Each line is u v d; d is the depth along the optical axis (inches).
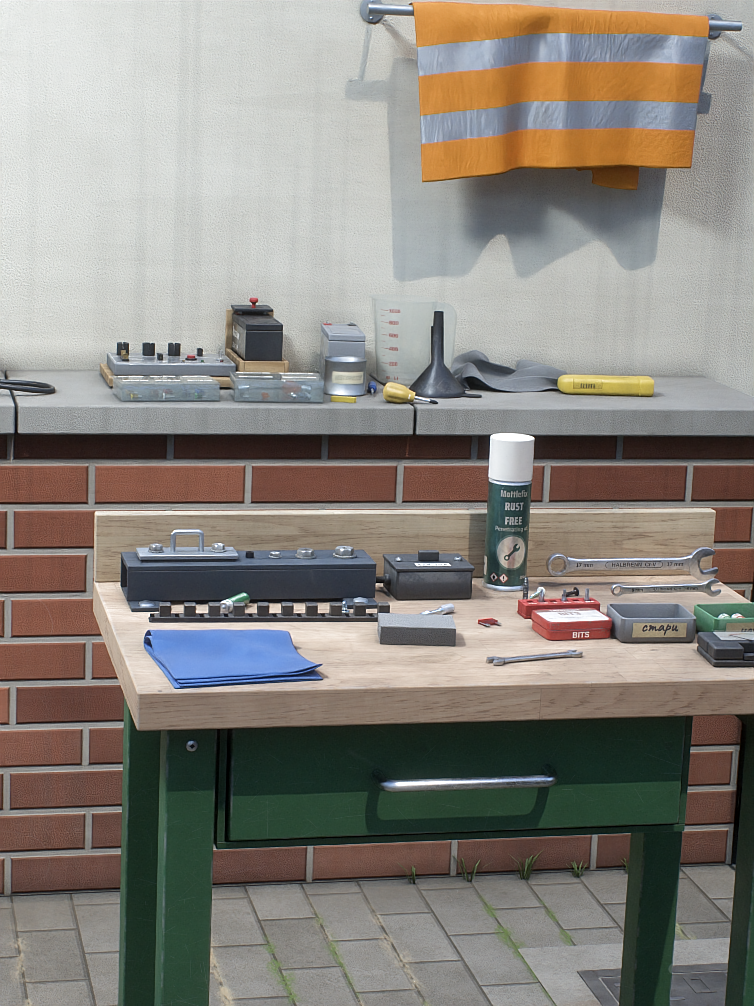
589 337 160.95
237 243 153.81
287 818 86.56
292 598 96.08
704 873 155.19
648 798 89.84
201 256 153.45
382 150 154.70
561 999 133.30
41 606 142.03
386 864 151.11
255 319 149.24
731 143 160.25
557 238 158.85
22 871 145.46
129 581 94.31
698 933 144.43
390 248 156.29
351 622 93.36
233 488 143.20
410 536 101.13
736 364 163.92
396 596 97.40
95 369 153.46
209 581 95.09
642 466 149.16
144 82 150.11
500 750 87.96
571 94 152.31
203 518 98.80
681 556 104.31
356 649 89.19
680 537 104.10
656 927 105.60
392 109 154.25
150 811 98.76
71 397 141.33
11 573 141.14
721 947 142.20
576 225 158.96
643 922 105.39
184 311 153.99
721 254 161.86
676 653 90.66
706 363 163.38
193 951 86.64
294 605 95.79
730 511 151.28
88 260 151.78
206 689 82.78
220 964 136.34
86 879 146.56
